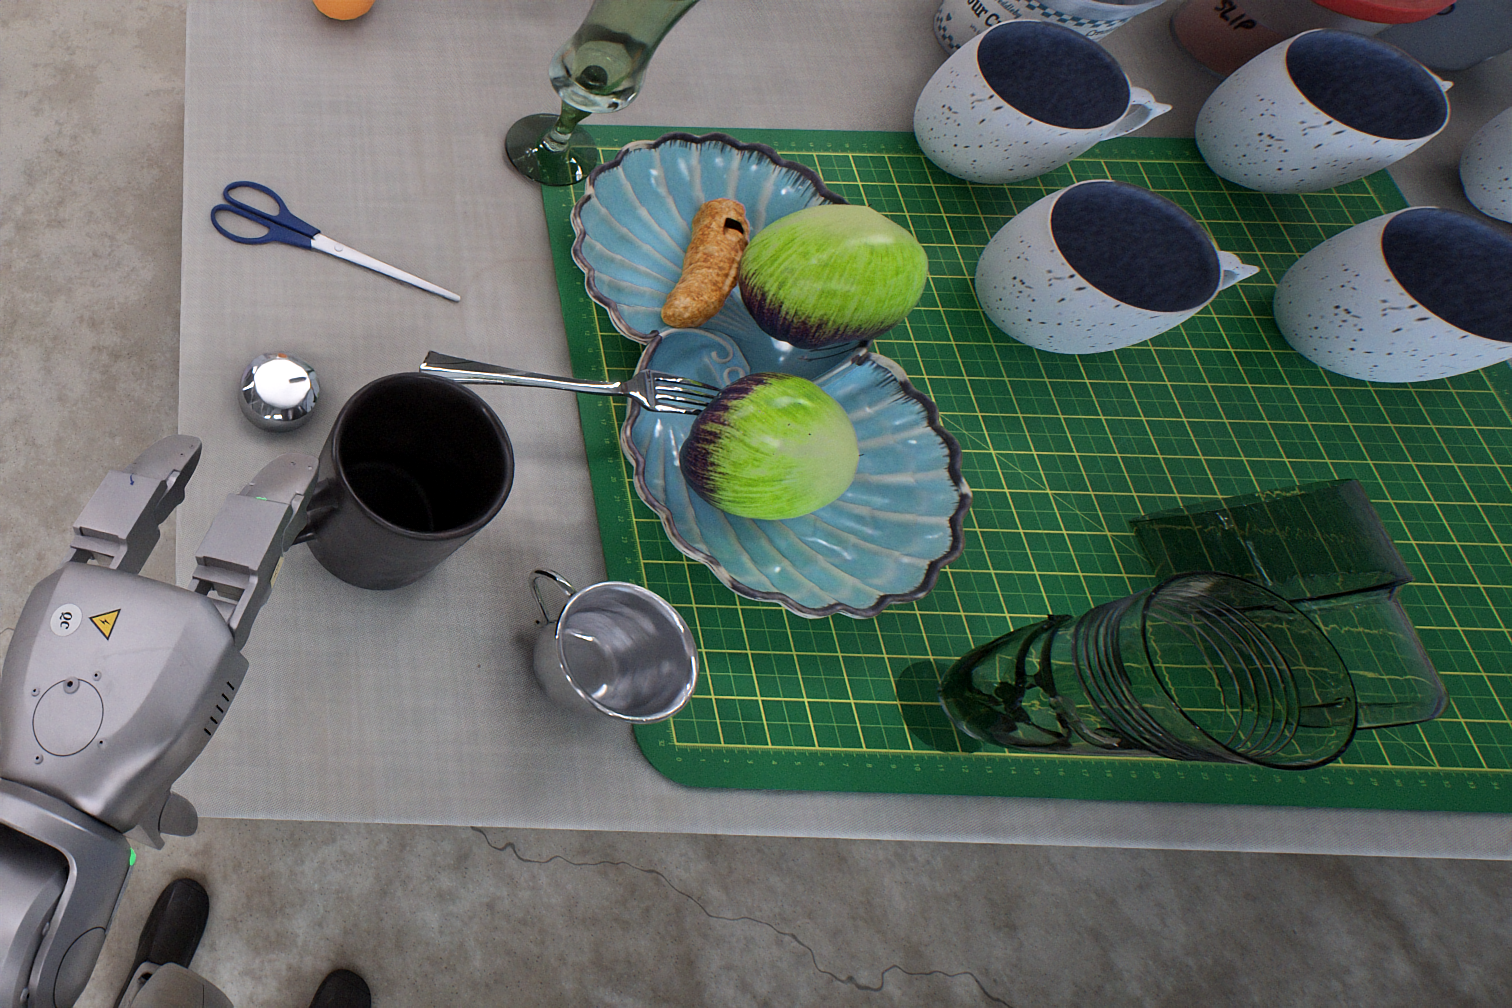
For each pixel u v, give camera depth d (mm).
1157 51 678
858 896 1224
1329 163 566
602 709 427
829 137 642
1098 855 1243
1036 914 1215
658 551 524
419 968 1191
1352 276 523
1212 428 554
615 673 491
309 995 1179
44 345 1557
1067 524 530
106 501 372
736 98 660
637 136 643
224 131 649
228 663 311
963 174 603
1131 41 681
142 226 1654
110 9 1865
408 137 646
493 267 603
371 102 659
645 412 546
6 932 268
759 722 486
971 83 571
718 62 674
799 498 465
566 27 688
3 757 312
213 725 314
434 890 1227
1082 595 513
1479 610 510
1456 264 542
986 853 1244
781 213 590
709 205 569
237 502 354
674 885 1229
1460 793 472
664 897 1224
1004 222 613
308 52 678
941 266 600
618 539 526
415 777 479
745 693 492
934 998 1177
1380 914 1215
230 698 320
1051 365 571
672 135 588
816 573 496
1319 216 615
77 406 1512
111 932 1208
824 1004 1175
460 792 476
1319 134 559
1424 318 501
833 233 491
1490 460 545
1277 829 468
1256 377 567
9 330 1569
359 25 689
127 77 1794
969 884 1229
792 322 507
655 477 525
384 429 505
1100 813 471
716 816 471
